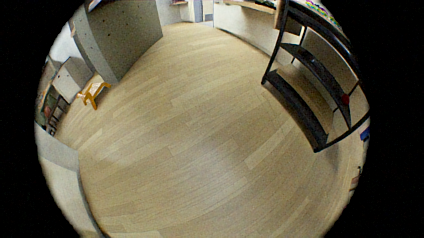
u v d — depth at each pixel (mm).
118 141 703
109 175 565
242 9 944
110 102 913
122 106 868
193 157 649
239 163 617
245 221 427
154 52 1338
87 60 1113
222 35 1576
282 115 759
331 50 293
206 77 970
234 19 1226
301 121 722
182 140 702
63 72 518
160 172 605
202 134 717
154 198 521
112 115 827
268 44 1082
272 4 428
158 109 824
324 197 312
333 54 295
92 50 548
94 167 578
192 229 421
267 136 686
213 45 1326
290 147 629
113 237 249
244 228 399
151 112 814
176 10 2145
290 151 615
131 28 871
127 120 791
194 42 1406
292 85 713
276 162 594
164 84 954
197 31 1735
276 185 518
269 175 559
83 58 939
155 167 619
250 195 514
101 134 734
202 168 616
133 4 596
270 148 644
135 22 871
